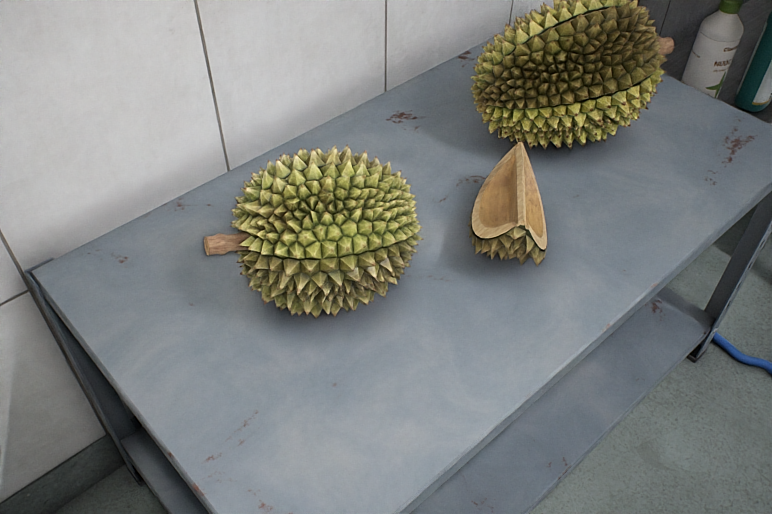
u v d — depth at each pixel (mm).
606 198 947
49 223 866
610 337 1292
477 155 1008
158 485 1093
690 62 1502
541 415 1181
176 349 775
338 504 657
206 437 703
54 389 1022
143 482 1193
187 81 888
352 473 678
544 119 928
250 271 724
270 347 778
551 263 866
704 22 1447
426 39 1156
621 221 917
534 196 891
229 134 982
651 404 1311
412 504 668
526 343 783
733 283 1259
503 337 789
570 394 1209
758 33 1837
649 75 914
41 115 783
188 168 966
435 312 813
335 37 1017
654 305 1344
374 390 741
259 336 788
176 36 843
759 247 1168
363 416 720
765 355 1388
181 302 821
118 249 878
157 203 963
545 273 855
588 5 912
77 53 772
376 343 782
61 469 1120
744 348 1399
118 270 854
